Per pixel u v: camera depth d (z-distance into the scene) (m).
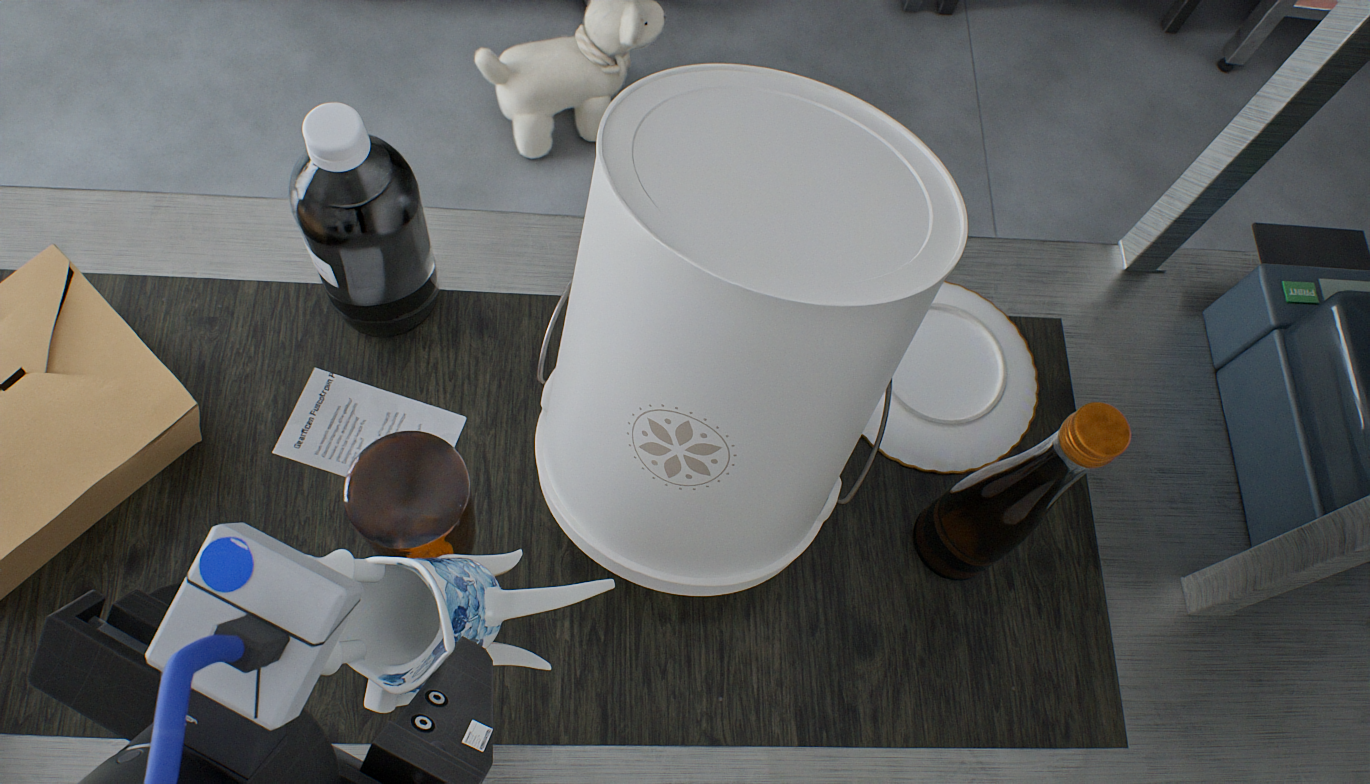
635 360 0.488
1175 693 0.671
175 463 0.662
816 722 0.641
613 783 0.616
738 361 0.461
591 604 0.654
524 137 1.785
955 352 0.732
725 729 0.633
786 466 0.520
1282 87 0.613
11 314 0.619
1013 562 0.693
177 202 0.734
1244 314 0.732
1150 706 0.666
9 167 1.742
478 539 0.663
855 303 0.439
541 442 0.625
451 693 0.365
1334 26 0.568
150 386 0.611
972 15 2.087
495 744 0.617
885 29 2.050
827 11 2.053
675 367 0.476
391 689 0.388
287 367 0.694
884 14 2.064
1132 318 0.777
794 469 0.525
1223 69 2.094
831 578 0.676
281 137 1.817
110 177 1.753
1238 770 0.656
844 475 0.705
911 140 0.540
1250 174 0.676
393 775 0.317
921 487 0.707
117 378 0.610
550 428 0.597
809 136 0.525
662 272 0.448
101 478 0.592
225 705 0.245
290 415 0.682
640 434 0.515
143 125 1.798
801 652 0.656
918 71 2.018
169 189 1.756
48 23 1.861
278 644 0.238
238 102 1.835
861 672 0.655
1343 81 0.590
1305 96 0.603
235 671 0.244
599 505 0.568
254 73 1.862
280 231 0.734
